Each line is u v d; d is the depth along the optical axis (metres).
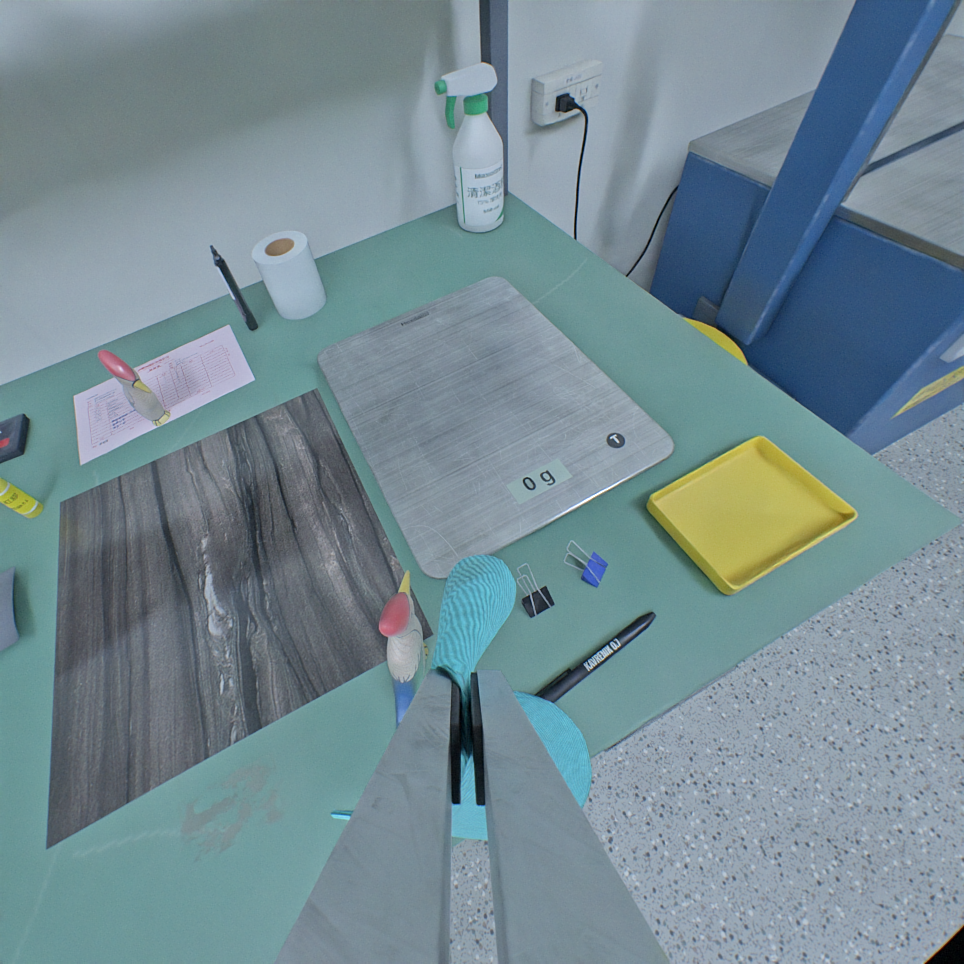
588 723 0.376
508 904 0.055
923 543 0.420
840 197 0.781
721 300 1.085
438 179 0.903
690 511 0.465
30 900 0.360
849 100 0.689
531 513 0.459
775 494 0.463
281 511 0.534
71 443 0.648
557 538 0.471
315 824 0.362
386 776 0.082
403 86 0.769
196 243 0.795
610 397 0.528
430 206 0.934
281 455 0.582
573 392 0.540
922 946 0.796
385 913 0.054
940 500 1.240
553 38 0.818
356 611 0.455
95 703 0.437
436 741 0.094
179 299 0.845
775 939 0.836
